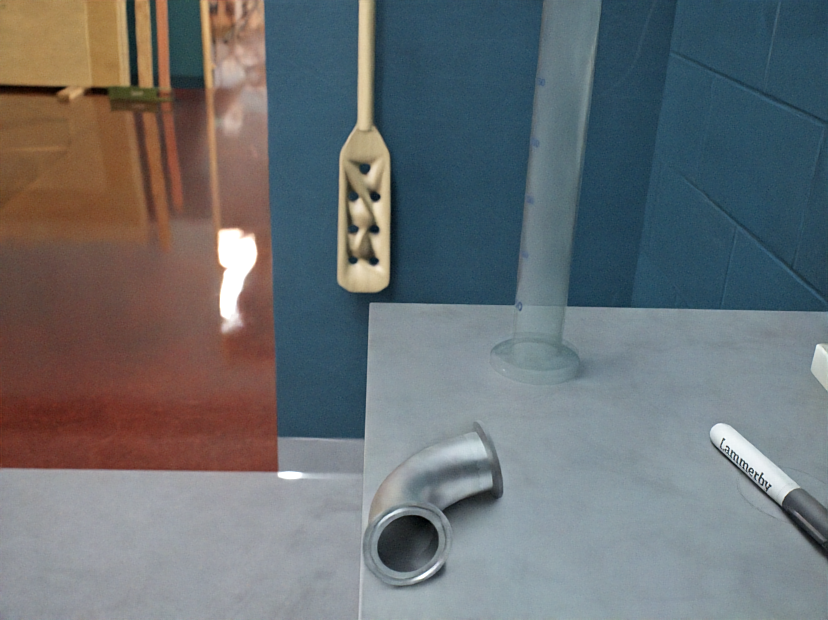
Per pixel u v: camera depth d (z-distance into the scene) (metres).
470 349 0.745
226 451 2.176
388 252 1.814
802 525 0.525
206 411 2.347
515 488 0.565
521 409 0.657
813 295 1.133
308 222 1.842
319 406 2.029
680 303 1.629
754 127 1.322
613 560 0.504
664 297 1.720
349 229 1.851
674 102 1.683
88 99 6.099
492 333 0.776
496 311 0.820
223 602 1.699
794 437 0.633
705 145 1.519
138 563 1.792
